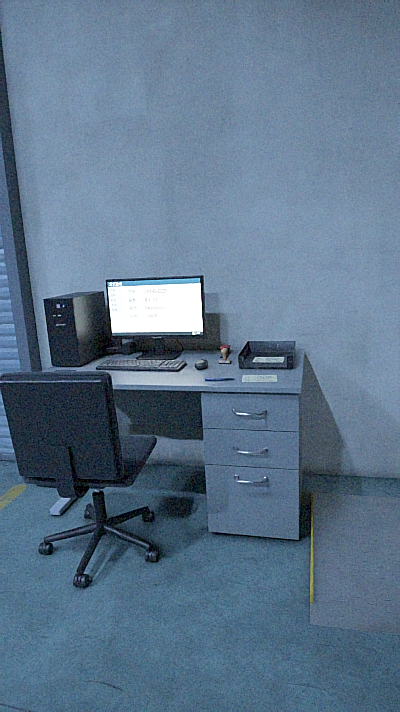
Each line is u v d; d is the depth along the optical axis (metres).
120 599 1.700
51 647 1.493
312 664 1.378
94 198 2.521
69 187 2.541
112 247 2.561
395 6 1.969
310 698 1.268
